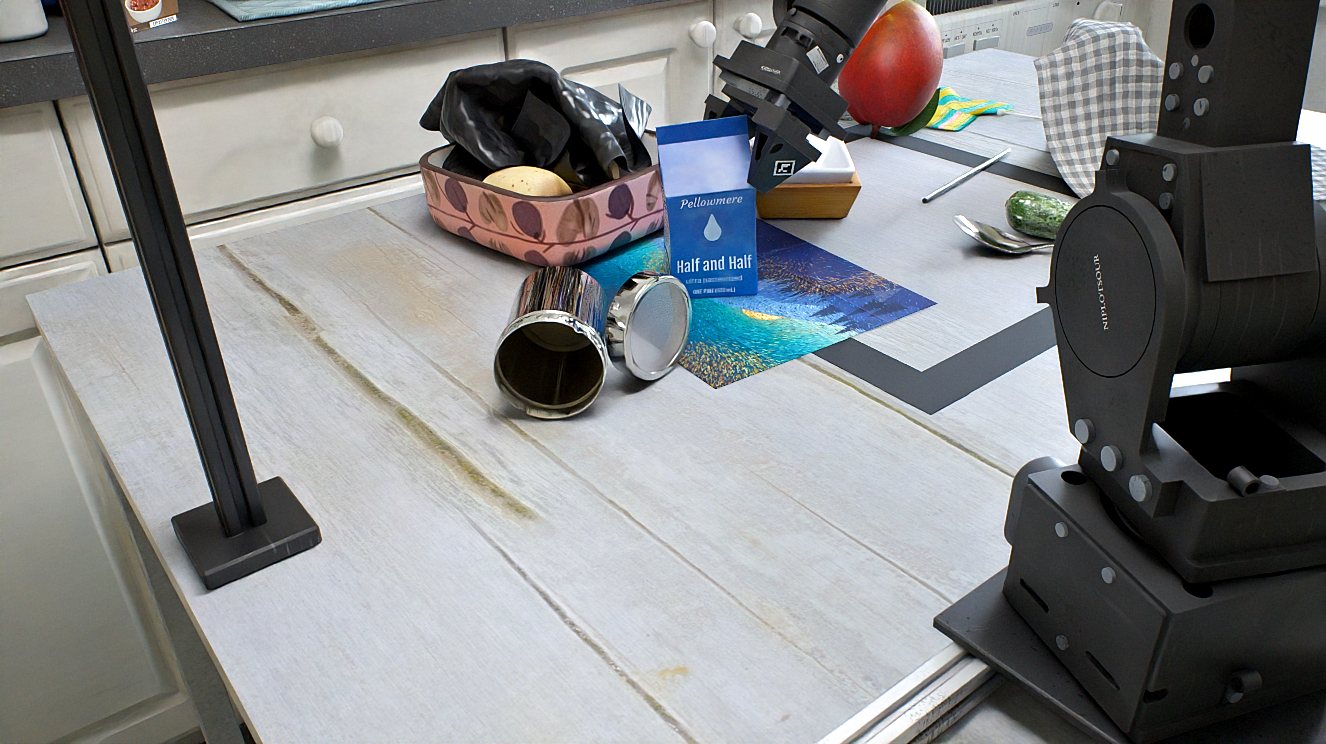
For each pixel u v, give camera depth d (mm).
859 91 1063
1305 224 347
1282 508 352
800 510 549
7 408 960
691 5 1244
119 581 1097
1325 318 359
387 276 827
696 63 1283
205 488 579
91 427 667
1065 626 407
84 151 916
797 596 491
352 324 754
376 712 435
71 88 871
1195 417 409
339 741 422
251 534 523
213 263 858
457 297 790
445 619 483
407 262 850
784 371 679
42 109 884
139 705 1176
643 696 440
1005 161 1039
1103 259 374
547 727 426
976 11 1517
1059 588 407
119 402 664
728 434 615
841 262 829
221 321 763
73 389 690
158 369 701
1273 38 337
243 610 492
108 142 418
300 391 671
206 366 481
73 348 731
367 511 557
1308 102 1695
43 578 1045
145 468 598
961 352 696
